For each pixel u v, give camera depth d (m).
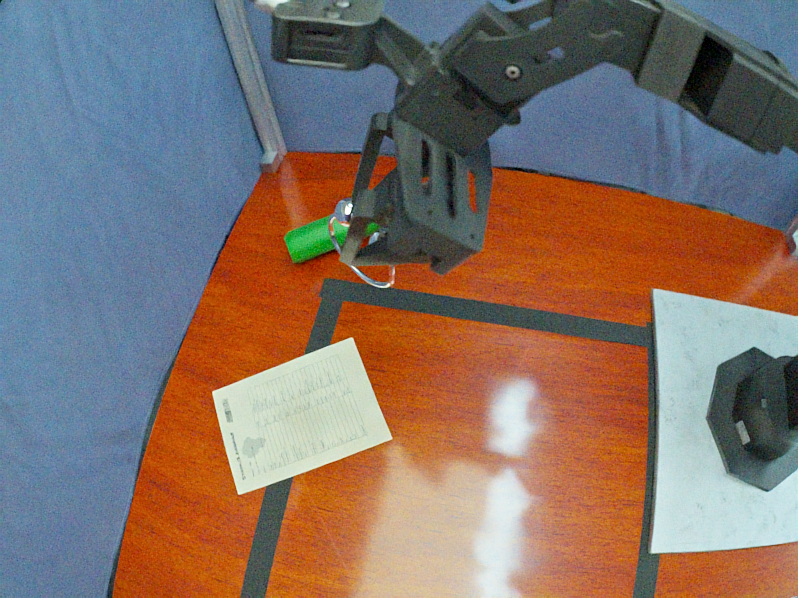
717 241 0.661
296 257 0.630
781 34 0.373
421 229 0.191
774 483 0.435
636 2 0.136
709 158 0.609
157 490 0.502
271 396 0.566
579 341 0.586
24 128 0.270
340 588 0.446
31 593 0.282
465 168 0.227
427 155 0.282
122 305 0.474
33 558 0.301
